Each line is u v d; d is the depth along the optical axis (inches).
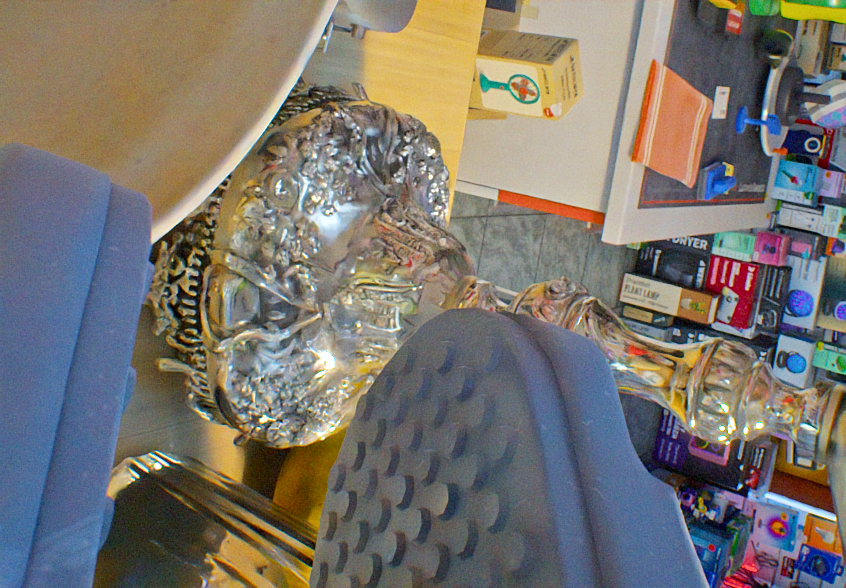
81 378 2.02
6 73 6.35
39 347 1.98
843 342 176.11
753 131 75.87
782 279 124.26
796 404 8.36
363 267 10.17
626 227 55.85
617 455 2.73
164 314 10.03
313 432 10.87
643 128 54.40
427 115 14.87
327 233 10.11
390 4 9.03
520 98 48.25
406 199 11.04
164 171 5.54
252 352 9.82
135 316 2.21
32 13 6.66
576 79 48.41
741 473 146.36
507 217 96.05
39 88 6.25
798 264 126.82
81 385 2.01
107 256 2.29
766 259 121.57
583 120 57.39
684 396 8.67
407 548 3.06
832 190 122.92
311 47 6.02
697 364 8.66
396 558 3.07
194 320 9.86
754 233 126.42
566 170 57.93
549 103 47.38
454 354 3.22
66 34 6.55
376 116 10.99
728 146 70.62
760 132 76.88
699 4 57.52
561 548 2.41
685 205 64.47
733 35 64.55
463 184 62.27
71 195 2.34
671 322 127.84
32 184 2.31
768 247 121.44
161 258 10.01
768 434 158.92
